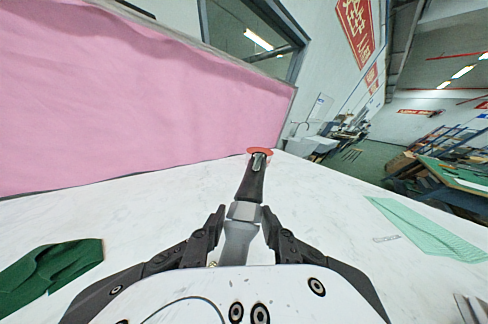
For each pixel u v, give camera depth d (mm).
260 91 627
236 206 107
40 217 302
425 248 346
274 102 755
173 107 437
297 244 75
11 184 334
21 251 238
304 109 1669
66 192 383
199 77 426
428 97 5211
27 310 177
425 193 1130
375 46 1728
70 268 218
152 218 335
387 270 283
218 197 442
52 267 215
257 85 593
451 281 277
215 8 1687
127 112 372
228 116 604
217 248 284
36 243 252
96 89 311
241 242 90
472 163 2288
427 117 6152
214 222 84
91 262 223
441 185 1063
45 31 230
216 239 84
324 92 1699
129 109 369
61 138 326
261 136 915
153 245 274
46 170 346
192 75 408
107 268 229
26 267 207
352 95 2523
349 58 1516
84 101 312
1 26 206
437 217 483
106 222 310
